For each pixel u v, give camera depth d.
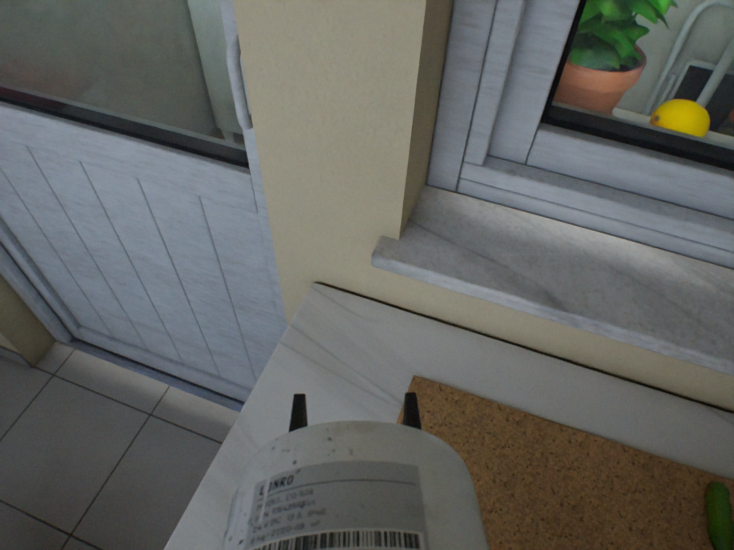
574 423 0.513
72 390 1.415
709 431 0.513
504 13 0.409
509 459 0.485
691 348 0.448
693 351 0.447
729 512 0.441
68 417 1.365
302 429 0.153
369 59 0.376
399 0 0.336
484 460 0.483
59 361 1.469
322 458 0.139
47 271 1.243
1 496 1.228
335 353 0.552
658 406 0.529
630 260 0.511
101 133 0.749
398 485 0.132
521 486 0.469
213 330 1.159
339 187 0.487
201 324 1.157
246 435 0.490
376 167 0.453
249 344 1.148
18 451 1.300
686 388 0.532
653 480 0.477
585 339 0.529
